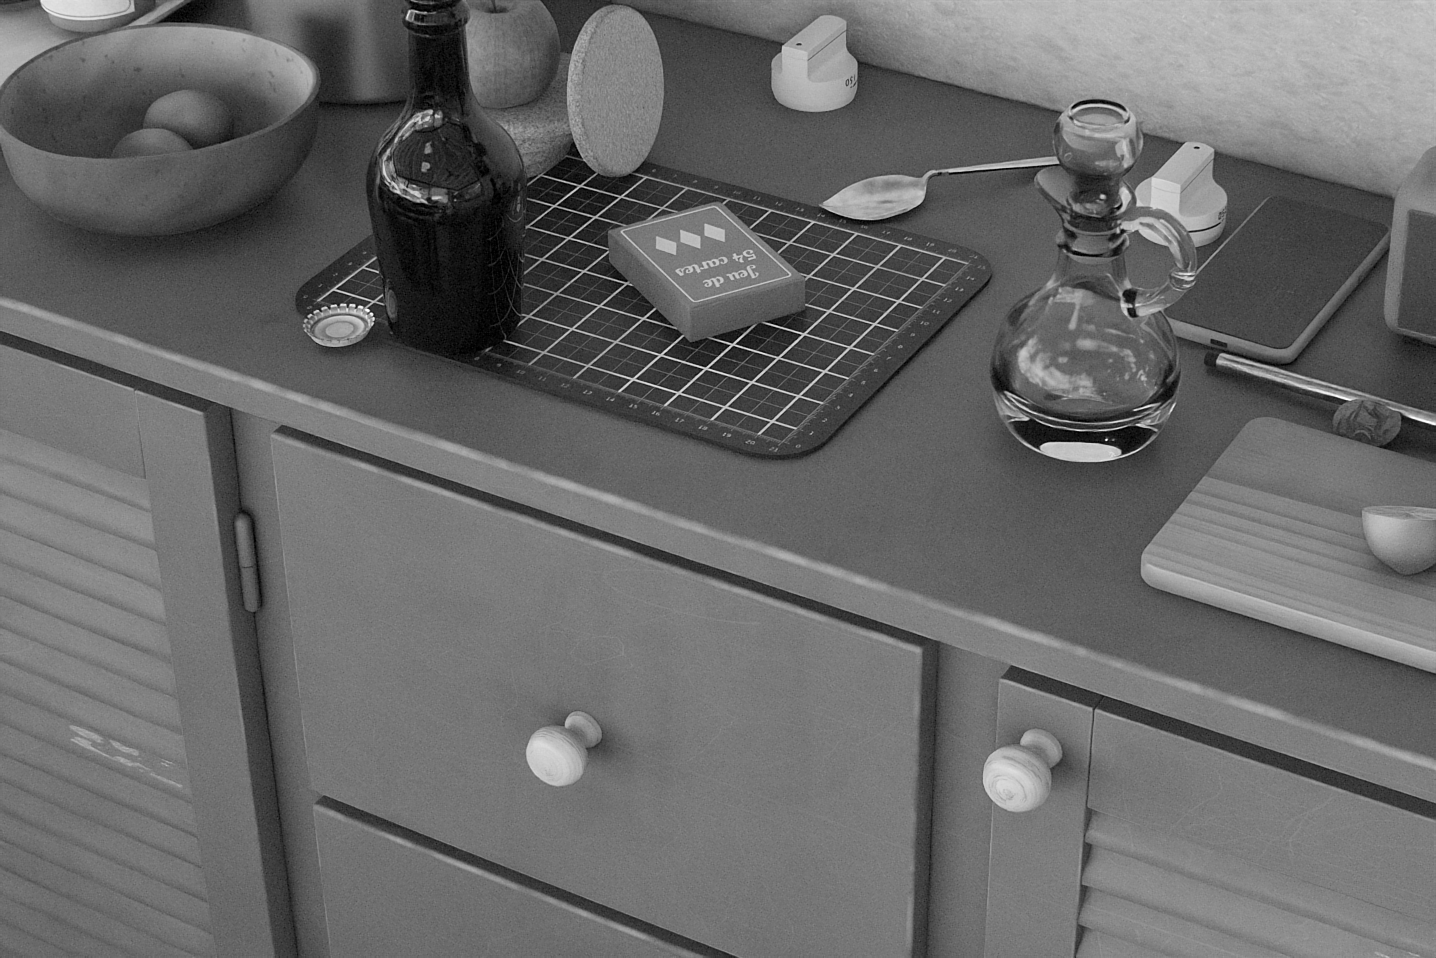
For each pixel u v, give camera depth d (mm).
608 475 1445
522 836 1599
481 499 1494
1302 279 1564
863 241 1616
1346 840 1312
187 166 1580
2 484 1687
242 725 1674
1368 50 1621
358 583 1567
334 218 1653
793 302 1551
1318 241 1596
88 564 1692
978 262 1596
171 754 1727
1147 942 1405
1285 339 1516
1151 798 1359
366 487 1529
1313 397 1483
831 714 1439
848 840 1474
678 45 1818
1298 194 1658
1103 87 1722
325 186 1684
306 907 1764
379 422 1488
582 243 1619
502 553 1501
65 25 1839
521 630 1521
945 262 1596
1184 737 1333
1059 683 1367
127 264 1618
